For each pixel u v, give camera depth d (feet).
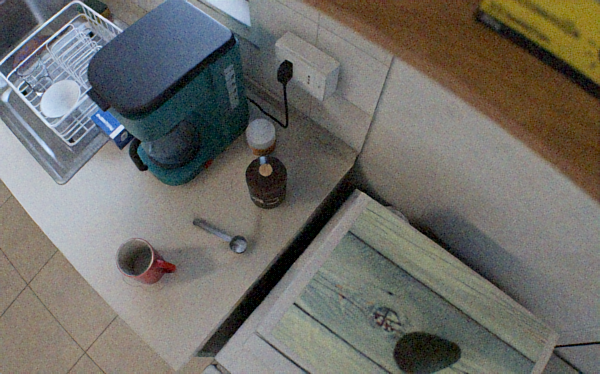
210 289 2.738
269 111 3.270
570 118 0.915
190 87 2.220
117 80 2.096
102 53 2.168
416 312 2.045
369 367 1.938
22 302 5.415
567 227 2.055
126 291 2.707
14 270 5.587
